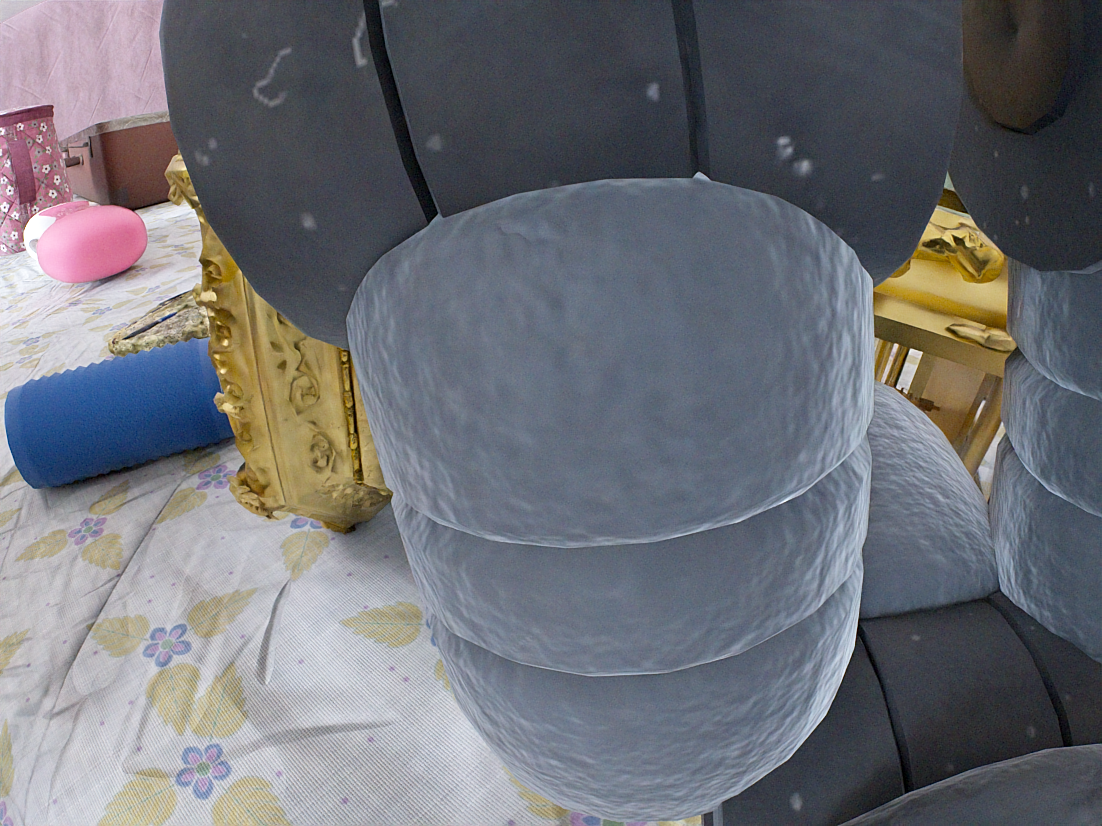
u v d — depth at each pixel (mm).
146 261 356
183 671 90
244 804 70
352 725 85
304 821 70
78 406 122
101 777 68
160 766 73
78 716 77
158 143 571
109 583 105
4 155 378
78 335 238
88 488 134
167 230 466
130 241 308
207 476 142
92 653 89
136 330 206
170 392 134
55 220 297
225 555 117
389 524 130
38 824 59
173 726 80
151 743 76
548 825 72
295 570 115
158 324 209
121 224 301
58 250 276
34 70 815
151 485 137
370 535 126
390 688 92
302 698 89
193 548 118
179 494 135
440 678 95
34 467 117
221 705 85
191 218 506
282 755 79
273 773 76
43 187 421
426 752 82
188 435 140
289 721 84
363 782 76
